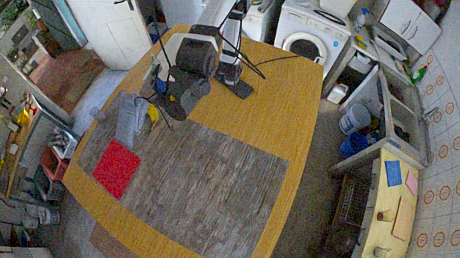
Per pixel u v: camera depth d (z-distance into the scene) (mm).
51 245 1054
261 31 1365
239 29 447
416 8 548
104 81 2028
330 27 1044
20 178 723
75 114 1817
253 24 1305
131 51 1714
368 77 1237
